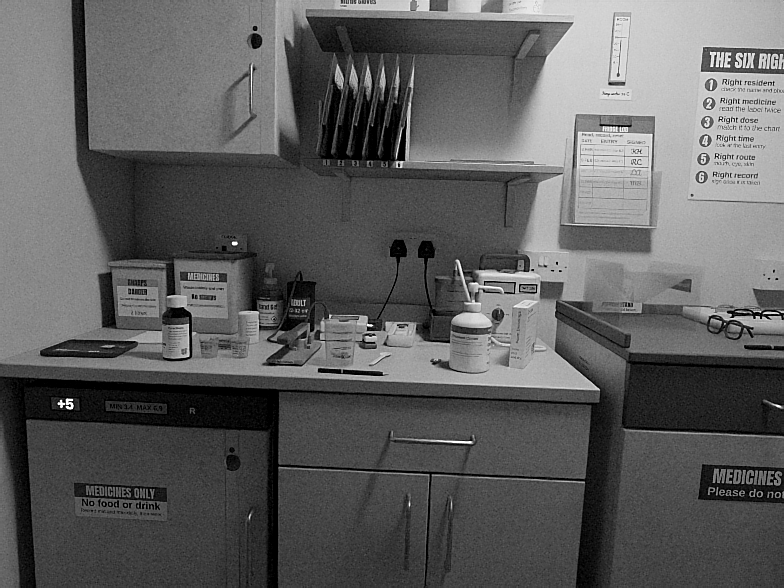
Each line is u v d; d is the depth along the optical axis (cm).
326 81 151.2
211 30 122.9
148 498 110.4
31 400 108.7
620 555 100.9
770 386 95.8
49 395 108.4
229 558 111.5
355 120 120.2
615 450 101.6
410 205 154.7
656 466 98.4
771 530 99.2
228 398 107.1
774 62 146.0
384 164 129.0
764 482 98.0
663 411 97.1
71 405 108.4
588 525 114.3
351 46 143.0
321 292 158.9
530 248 155.0
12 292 109.8
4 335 108.0
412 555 107.2
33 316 116.3
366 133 119.9
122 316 140.3
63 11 122.1
